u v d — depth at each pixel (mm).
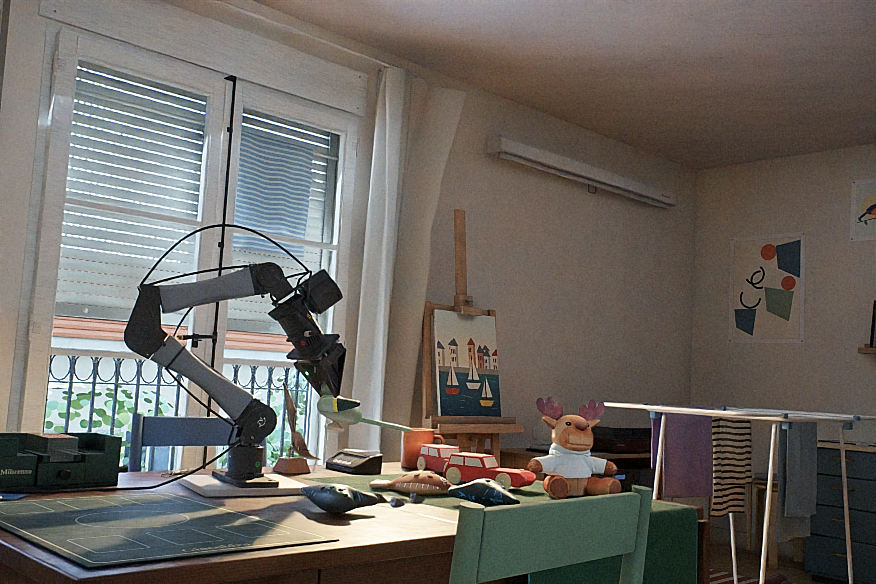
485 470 1862
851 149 5403
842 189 5415
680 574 1687
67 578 938
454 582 883
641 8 3603
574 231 5195
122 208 3272
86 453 1599
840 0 3452
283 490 1601
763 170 5799
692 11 3608
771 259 5691
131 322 1586
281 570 1089
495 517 912
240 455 1641
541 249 4983
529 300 4897
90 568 965
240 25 3691
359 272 4078
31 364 3032
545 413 1826
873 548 4535
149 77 3365
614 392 5414
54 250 3096
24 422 3011
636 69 4286
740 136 5306
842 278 5357
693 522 1727
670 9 3599
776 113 4845
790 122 4991
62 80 3137
